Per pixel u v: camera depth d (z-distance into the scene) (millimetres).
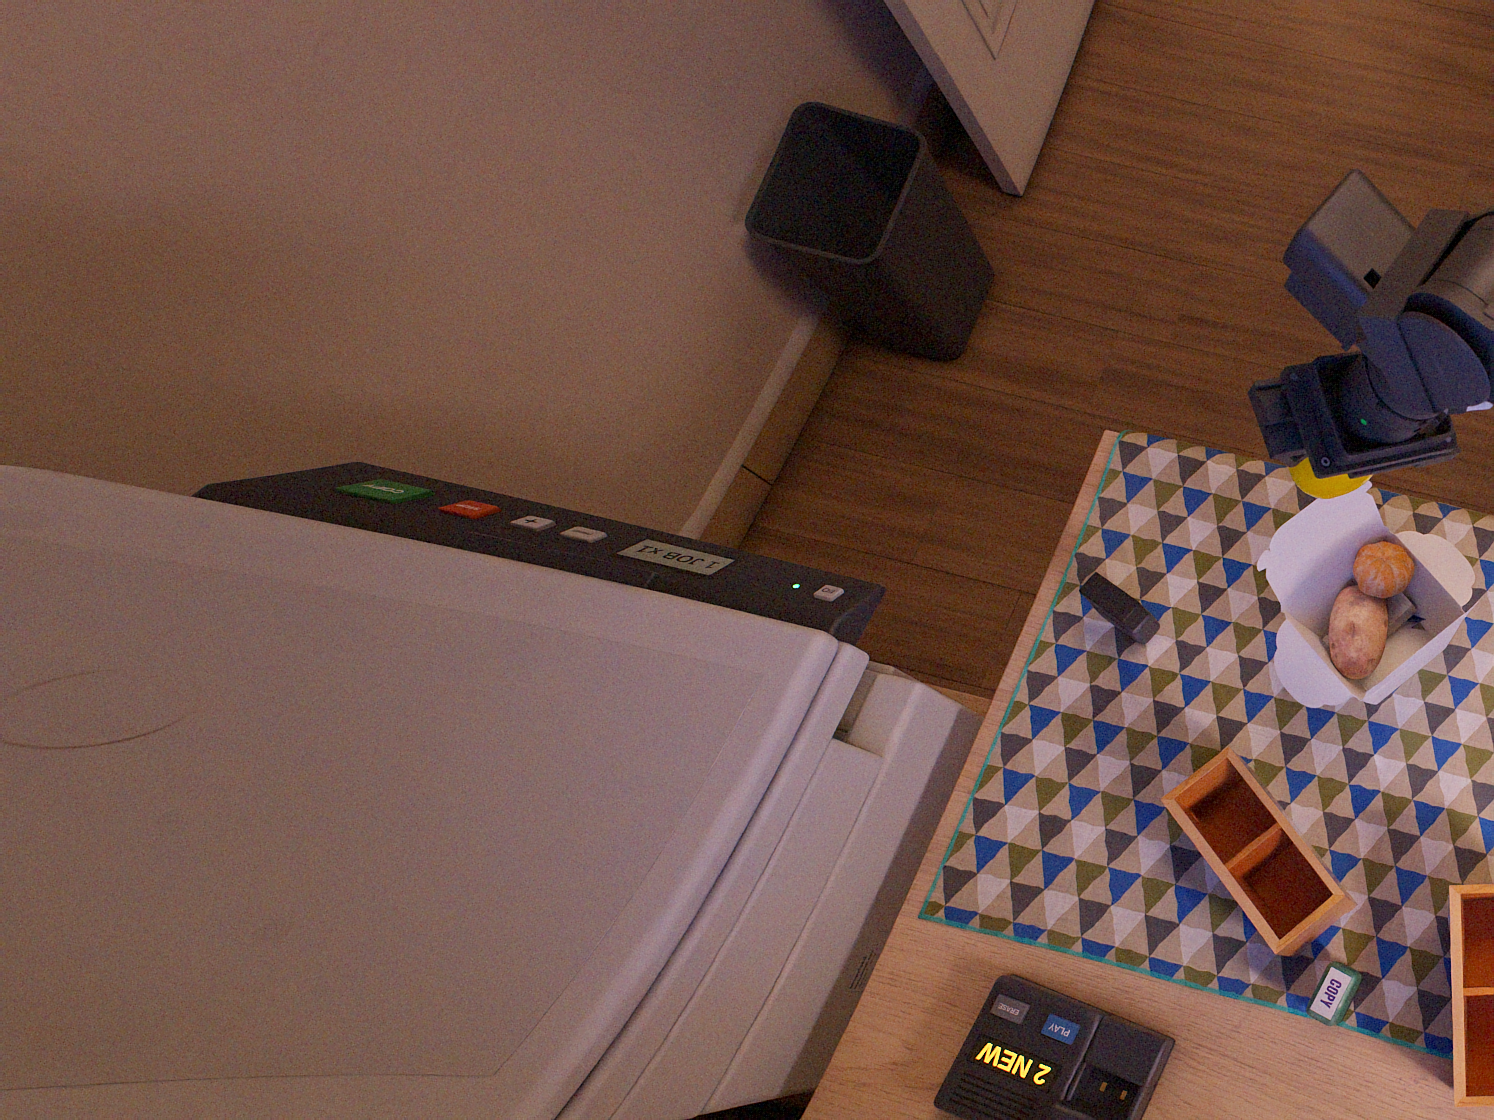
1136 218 2111
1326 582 969
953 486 1929
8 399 1311
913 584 1868
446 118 1482
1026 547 1888
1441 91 2201
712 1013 836
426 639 837
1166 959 941
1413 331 469
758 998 877
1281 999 928
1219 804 966
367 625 840
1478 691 1016
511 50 1528
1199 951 943
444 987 762
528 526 913
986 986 939
